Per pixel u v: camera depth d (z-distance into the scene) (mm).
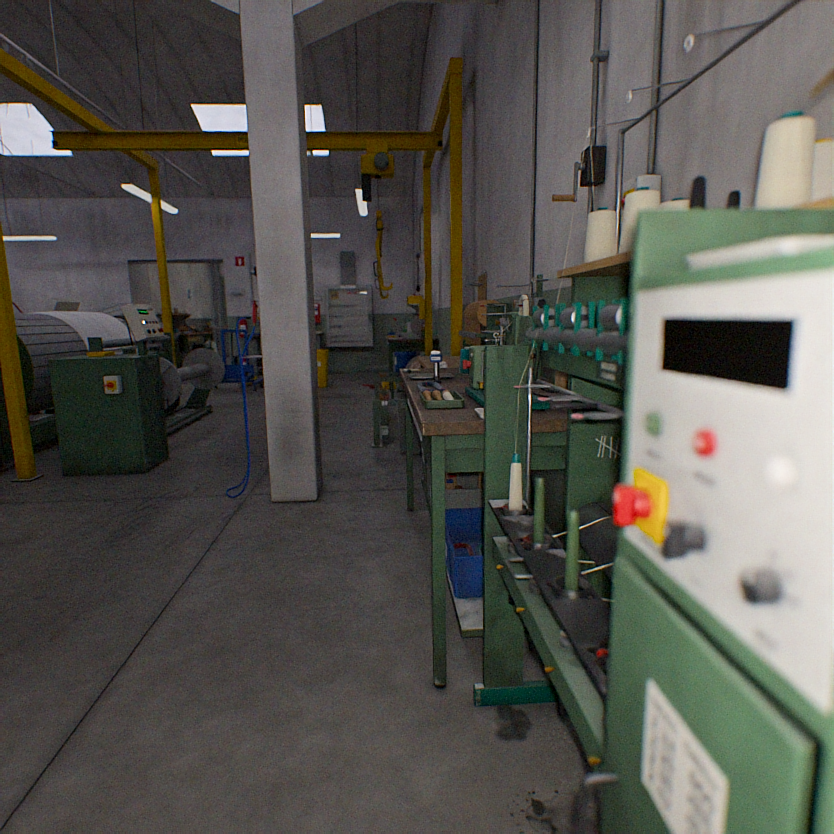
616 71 1853
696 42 1394
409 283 12247
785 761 353
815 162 864
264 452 5078
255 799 1396
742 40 959
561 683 1006
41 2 6987
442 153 6630
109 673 1909
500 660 1690
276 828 1315
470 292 4898
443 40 6253
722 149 1301
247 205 11768
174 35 7804
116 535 3151
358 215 11936
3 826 1335
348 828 1312
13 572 2704
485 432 1568
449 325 6419
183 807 1377
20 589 2528
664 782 509
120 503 3711
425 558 2776
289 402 3554
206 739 1599
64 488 4073
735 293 408
